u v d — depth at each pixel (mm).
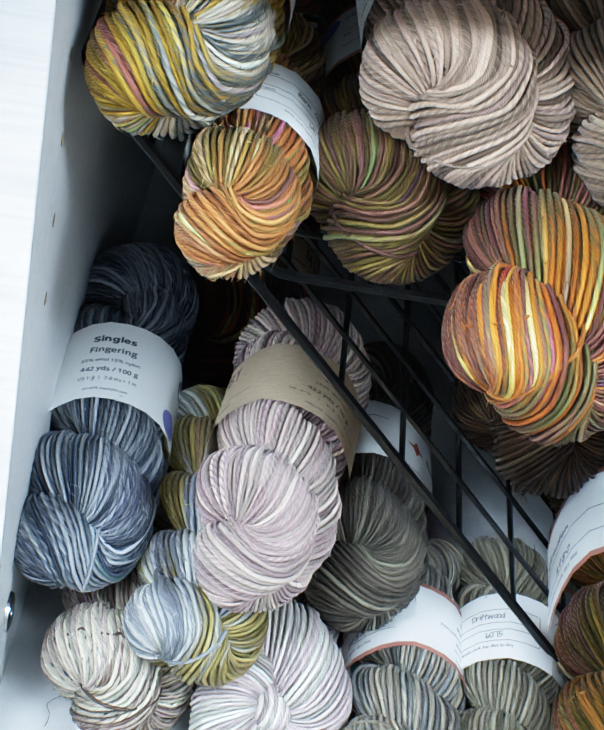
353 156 767
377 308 1187
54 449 841
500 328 700
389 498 847
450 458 1060
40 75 691
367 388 915
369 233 768
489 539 932
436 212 775
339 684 825
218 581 773
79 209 867
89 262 953
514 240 728
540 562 915
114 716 812
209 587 779
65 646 821
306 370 862
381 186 764
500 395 703
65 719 845
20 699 851
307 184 762
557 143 749
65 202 808
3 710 844
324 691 819
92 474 824
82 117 820
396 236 768
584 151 750
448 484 1038
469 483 1042
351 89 810
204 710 816
